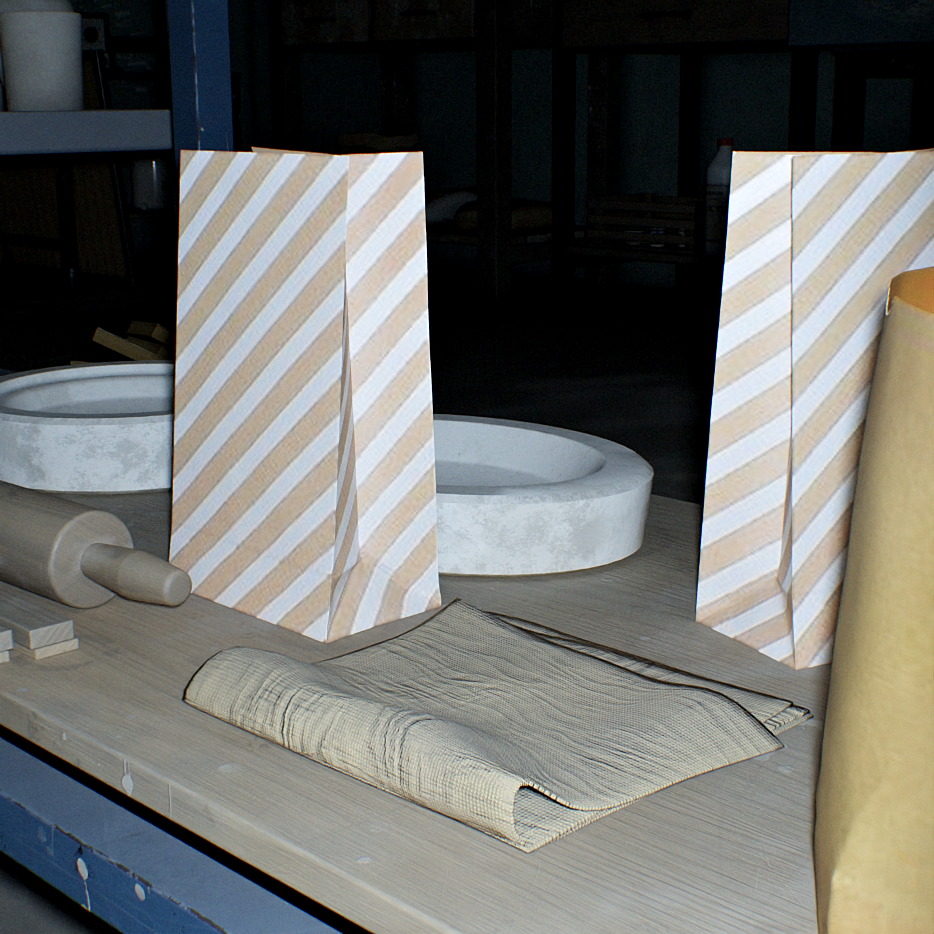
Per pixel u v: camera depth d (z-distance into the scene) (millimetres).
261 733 659
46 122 1579
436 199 4392
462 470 1053
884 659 459
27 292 4380
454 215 4324
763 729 662
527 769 606
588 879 550
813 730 678
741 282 767
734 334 774
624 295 4223
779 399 772
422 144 4992
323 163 760
